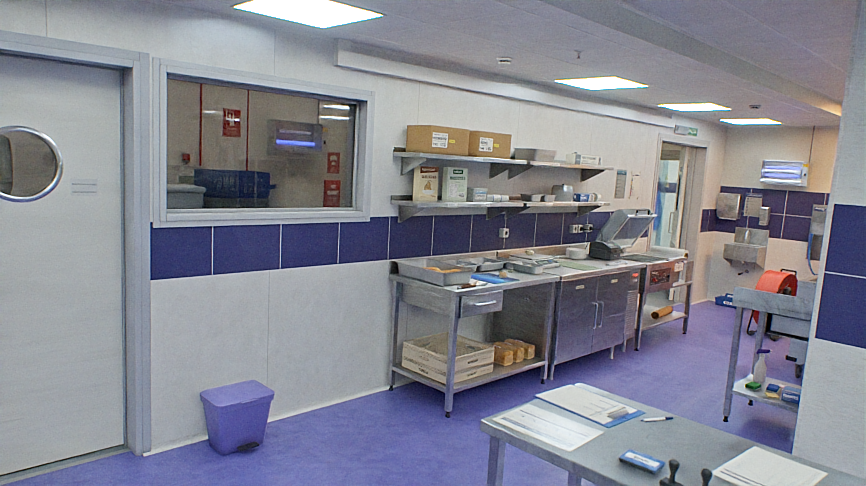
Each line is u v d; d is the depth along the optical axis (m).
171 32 3.280
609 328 5.586
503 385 4.928
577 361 5.665
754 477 1.745
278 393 4.060
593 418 2.090
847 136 2.832
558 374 5.272
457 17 3.223
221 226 3.626
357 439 3.827
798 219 8.052
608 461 1.793
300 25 3.648
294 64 3.813
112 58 3.088
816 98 5.928
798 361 5.454
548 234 5.958
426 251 4.836
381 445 3.766
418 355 4.490
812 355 2.982
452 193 4.649
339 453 3.631
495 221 5.374
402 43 4.023
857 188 2.814
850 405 2.878
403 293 4.559
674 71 4.465
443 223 4.926
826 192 7.807
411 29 3.581
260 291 3.865
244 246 3.746
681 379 5.328
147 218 3.319
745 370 5.686
